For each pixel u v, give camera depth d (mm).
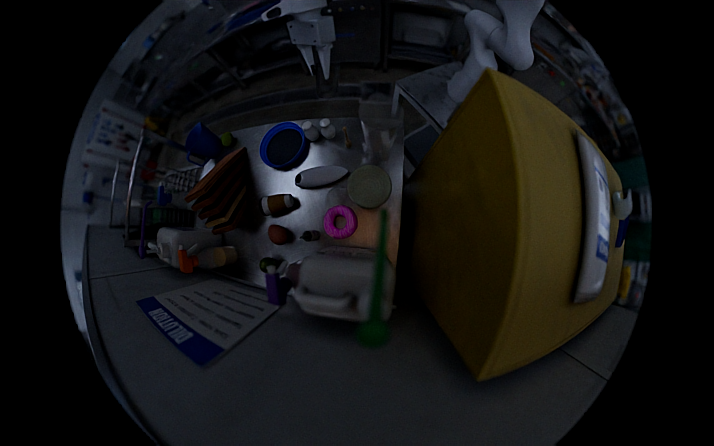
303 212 543
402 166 519
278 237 491
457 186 291
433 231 413
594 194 87
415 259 558
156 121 1479
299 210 545
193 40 645
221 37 627
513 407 73
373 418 117
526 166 131
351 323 354
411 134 1150
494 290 161
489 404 99
